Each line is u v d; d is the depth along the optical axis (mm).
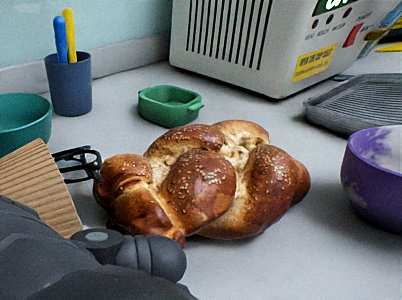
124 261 109
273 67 477
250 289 234
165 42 704
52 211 203
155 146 304
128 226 240
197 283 242
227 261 257
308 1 411
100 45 631
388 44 745
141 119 482
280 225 286
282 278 239
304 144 401
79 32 592
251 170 262
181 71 659
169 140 296
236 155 286
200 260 260
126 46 649
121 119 486
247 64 513
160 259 109
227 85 583
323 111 415
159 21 687
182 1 571
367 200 255
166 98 509
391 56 672
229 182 244
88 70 472
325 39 486
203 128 291
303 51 463
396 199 239
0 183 208
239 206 256
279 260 254
